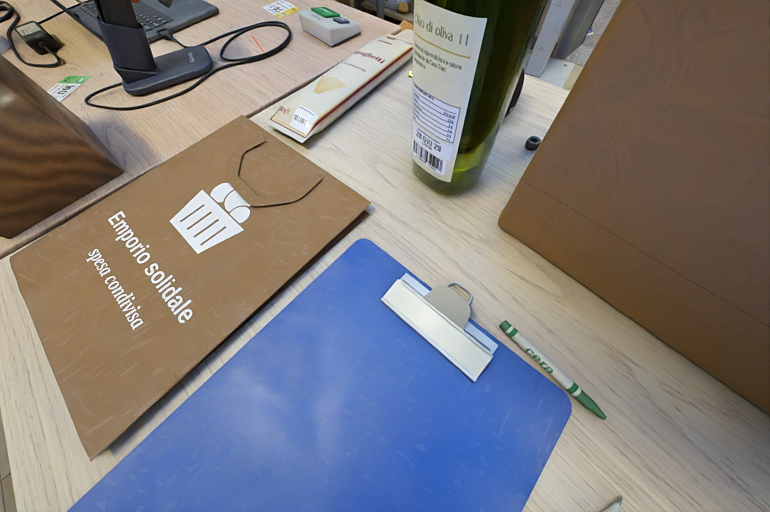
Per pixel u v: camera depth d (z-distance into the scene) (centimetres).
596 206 17.3
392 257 25.3
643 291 18.7
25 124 26.0
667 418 18.2
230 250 25.6
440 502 16.6
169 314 22.9
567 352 20.6
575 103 14.4
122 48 39.2
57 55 52.1
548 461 17.5
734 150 11.2
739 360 16.8
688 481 16.6
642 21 10.7
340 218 26.8
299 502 17.1
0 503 78.7
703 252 14.4
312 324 22.6
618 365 19.9
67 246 27.2
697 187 12.8
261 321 23.4
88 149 30.3
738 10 9.1
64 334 22.6
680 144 12.3
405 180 30.3
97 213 29.2
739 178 11.6
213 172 31.1
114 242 27.0
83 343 22.2
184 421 19.7
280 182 29.8
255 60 45.6
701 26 9.9
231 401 20.2
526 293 23.0
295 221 26.9
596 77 13.0
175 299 23.5
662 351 20.2
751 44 9.3
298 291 24.5
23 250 27.5
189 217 28.1
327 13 47.0
